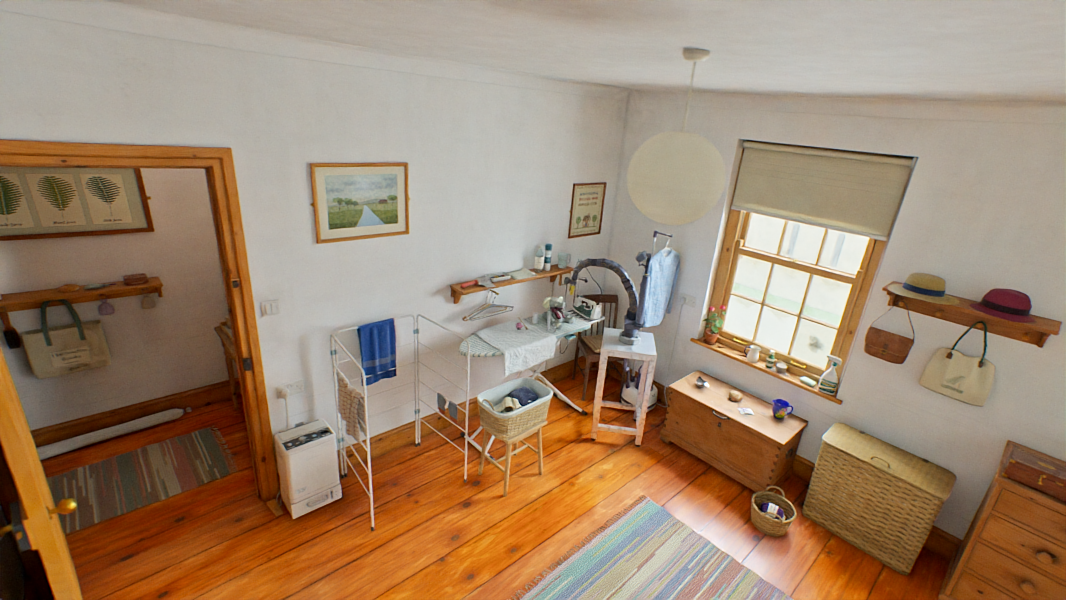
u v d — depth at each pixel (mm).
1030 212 2565
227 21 2075
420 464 3472
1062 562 2372
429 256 3311
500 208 3597
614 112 4101
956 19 968
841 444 3078
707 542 3043
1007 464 2454
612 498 3325
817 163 3277
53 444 3290
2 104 1875
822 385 3449
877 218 3088
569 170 3956
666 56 1820
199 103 2233
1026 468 2397
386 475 3343
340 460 3233
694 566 2868
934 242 2857
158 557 2661
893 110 2870
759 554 2998
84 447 3383
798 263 3524
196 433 3576
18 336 3064
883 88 2274
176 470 3232
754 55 1601
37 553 2369
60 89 1952
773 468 3322
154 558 2655
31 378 3186
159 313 3509
